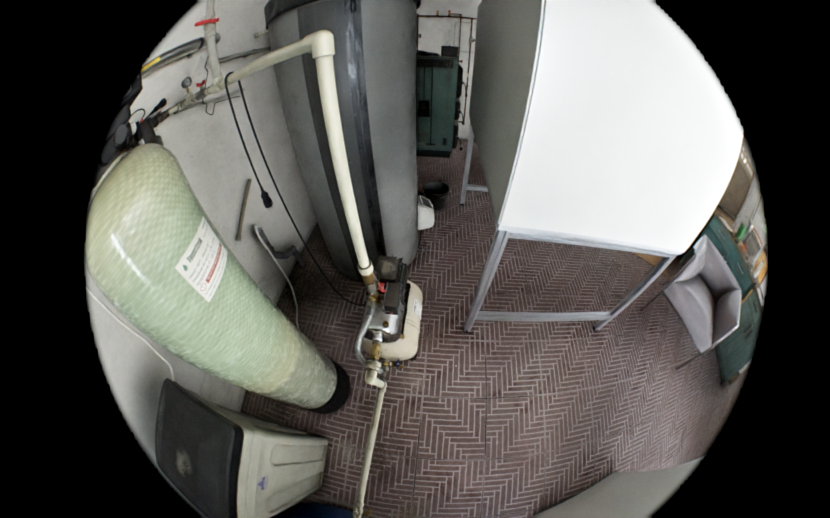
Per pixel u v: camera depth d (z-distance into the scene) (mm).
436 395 1106
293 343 625
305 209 1749
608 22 204
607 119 385
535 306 1462
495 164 732
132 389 240
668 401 846
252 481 306
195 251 275
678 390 868
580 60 302
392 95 780
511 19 409
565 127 431
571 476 722
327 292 1511
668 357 1074
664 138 358
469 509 680
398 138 946
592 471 708
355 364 1204
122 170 104
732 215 1079
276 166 1281
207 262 307
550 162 509
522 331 1347
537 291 1540
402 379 1162
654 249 677
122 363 232
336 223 1163
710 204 430
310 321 1363
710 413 547
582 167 499
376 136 865
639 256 1770
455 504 704
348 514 596
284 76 611
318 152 853
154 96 277
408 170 1132
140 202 146
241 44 609
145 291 174
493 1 541
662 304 1399
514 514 629
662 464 525
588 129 419
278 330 550
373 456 874
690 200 460
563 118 416
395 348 995
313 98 671
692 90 203
